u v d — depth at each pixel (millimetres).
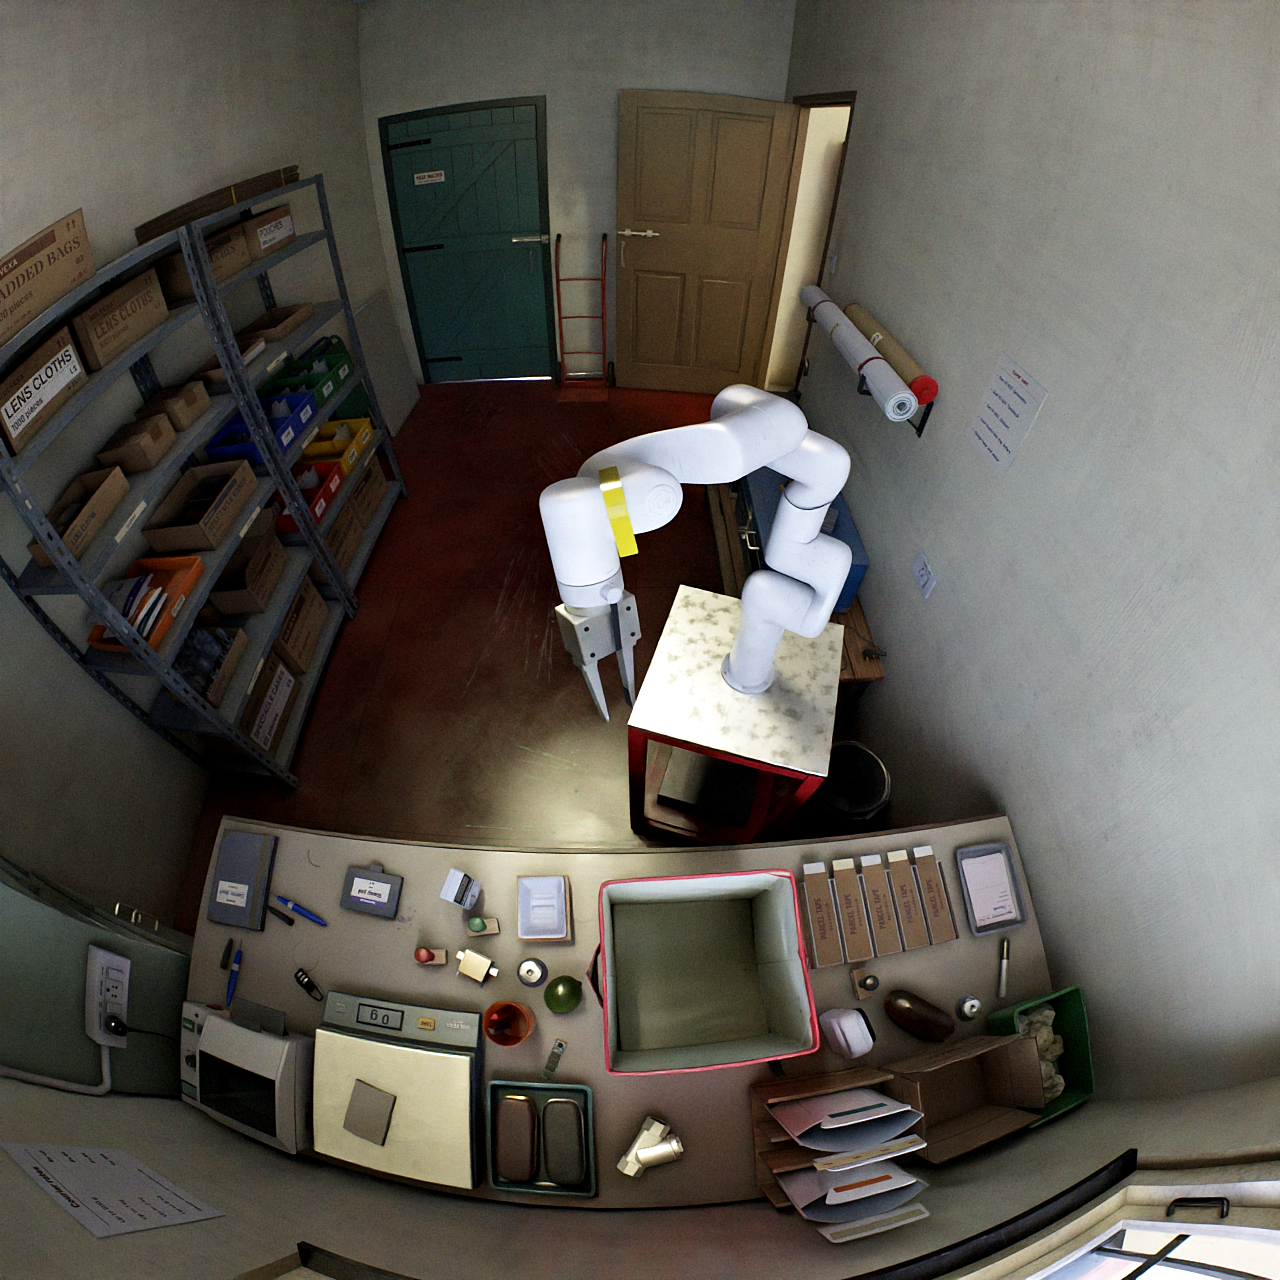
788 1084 661
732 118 2304
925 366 1423
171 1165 206
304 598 1953
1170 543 654
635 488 542
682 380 3734
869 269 1709
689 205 2755
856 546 1744
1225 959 405
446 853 928
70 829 903
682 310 3318
